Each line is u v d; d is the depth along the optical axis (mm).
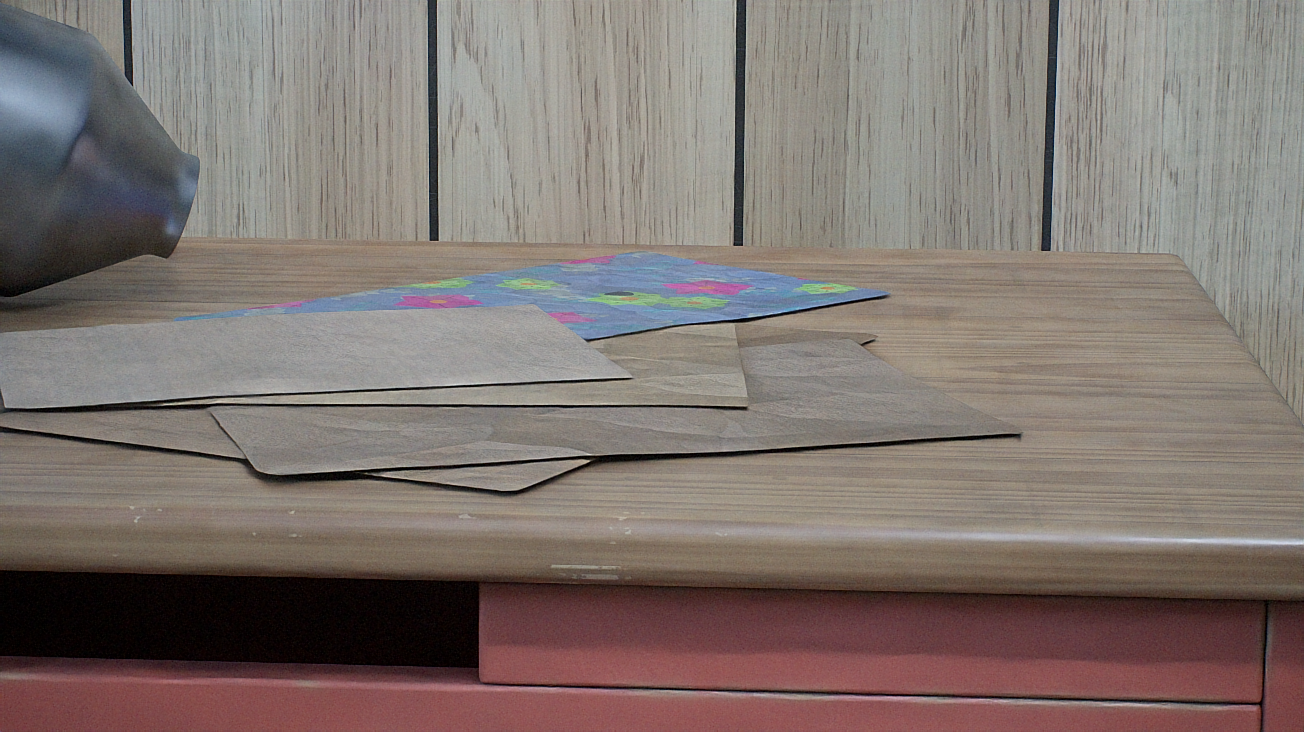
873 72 1274
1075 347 1001
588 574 765
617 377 920
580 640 785
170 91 1294
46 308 1061
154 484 794
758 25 1273
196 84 1293
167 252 1079
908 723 784
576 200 1293
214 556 770
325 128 1293
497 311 1037
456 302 1065
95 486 791
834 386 925
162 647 1258
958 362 973
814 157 1283
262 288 1107
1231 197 1275
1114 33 1264
